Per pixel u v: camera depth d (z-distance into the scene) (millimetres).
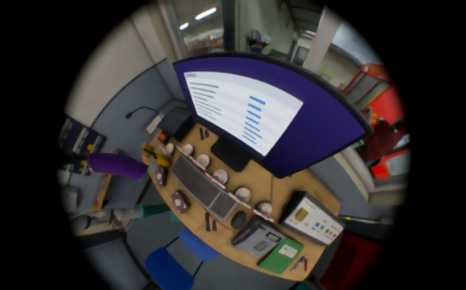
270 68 71
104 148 276
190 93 233
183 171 425
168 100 756
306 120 97
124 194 623
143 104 506
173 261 268
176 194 364
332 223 213
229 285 502
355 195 186
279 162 231
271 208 337
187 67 133
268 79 88
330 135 77
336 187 304
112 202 419
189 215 360
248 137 246
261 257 266
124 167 152
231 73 110
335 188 315
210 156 468
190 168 423
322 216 243
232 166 434
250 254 266
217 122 290
